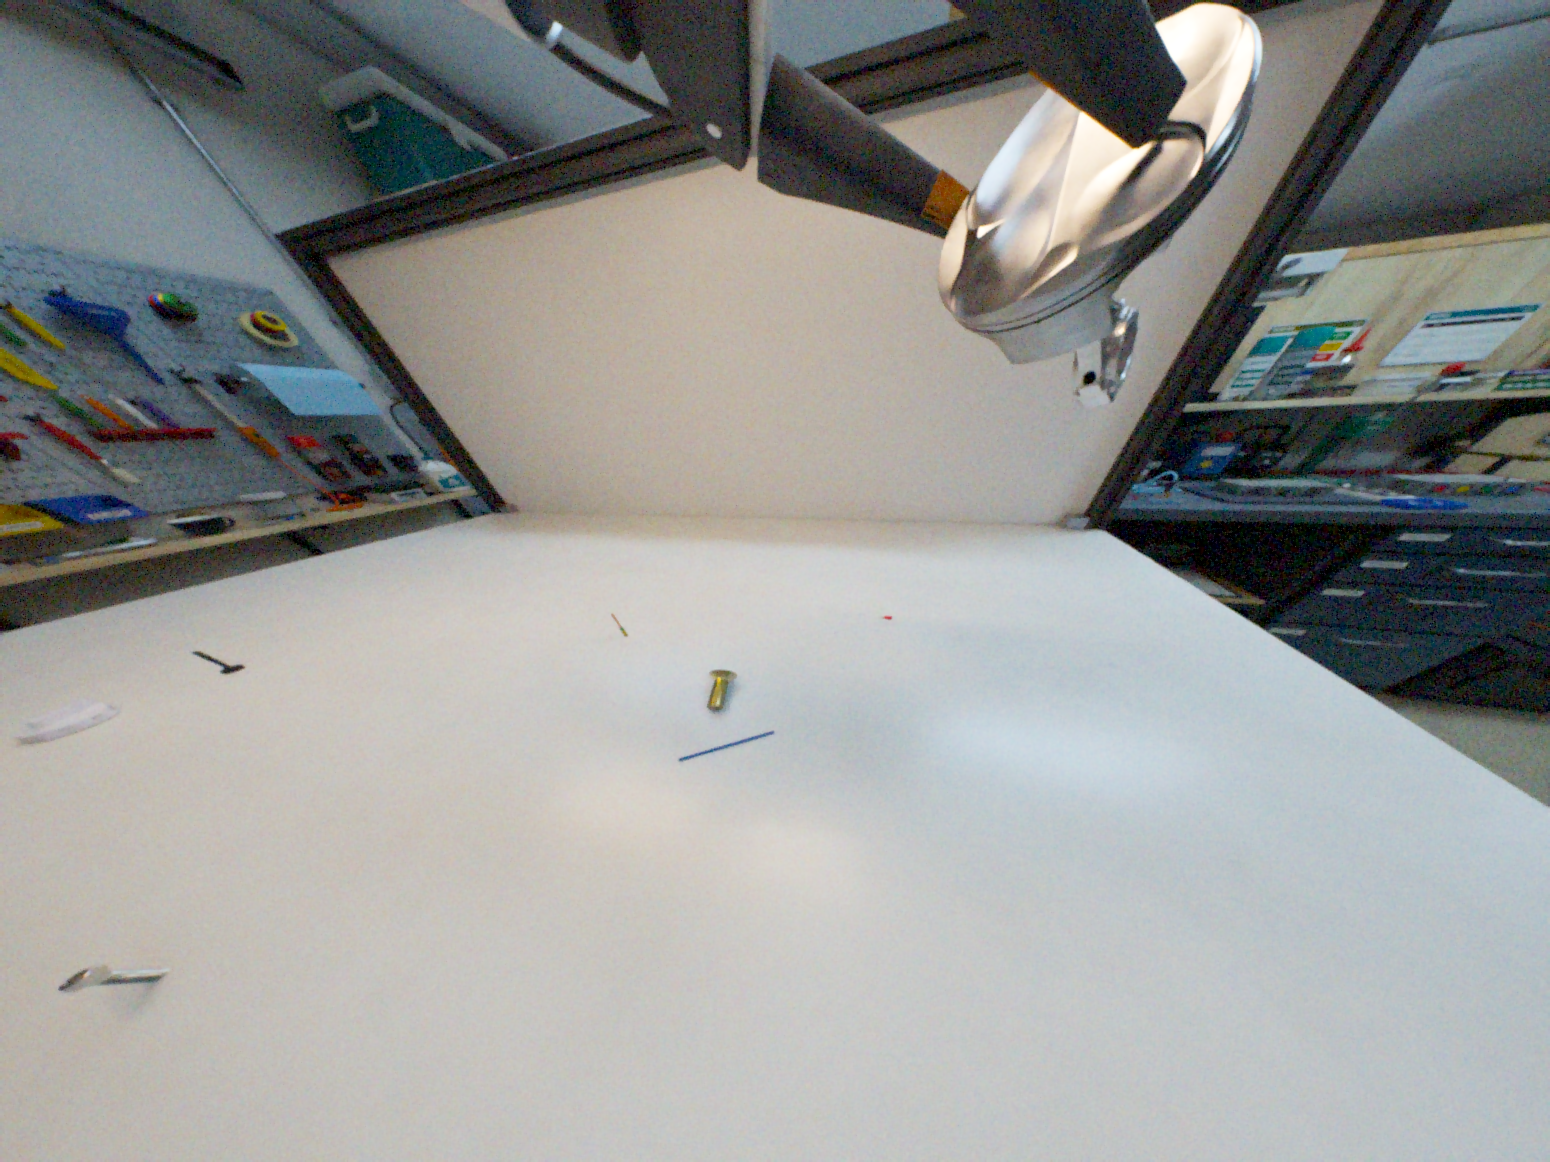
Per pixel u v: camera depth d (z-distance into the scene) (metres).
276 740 0.323
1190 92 0.098
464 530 0.994
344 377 1.283
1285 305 0.976
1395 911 0.183
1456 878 0.194
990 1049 0.149
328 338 1.336
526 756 0.295
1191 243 0.477
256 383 1.126
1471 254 0.854
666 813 0.246
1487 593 0.870
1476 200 2.614
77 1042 0.163
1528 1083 0.136
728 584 0.585
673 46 0.106
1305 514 0.831
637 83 1.392
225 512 1.180
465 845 0.233
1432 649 1.001
